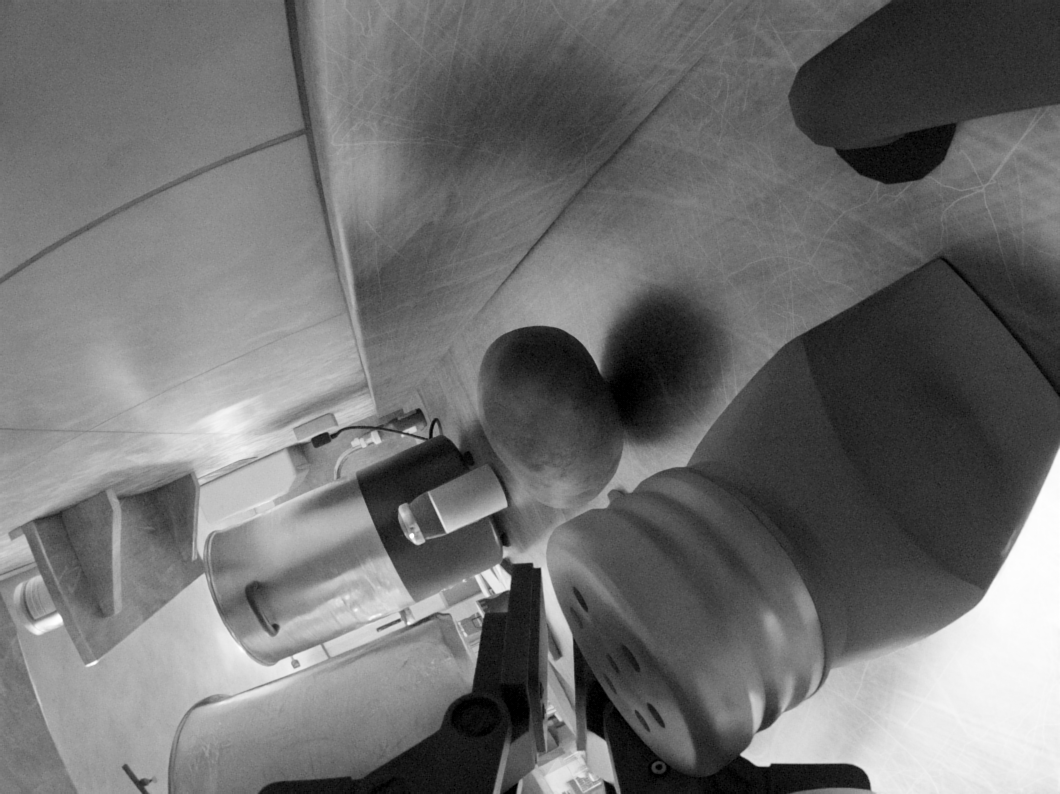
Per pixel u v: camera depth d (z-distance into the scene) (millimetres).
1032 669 68
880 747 130
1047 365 59
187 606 2684
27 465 235
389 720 214
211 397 347
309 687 246
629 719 64
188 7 54
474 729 77
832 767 61
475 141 117
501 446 211
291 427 889
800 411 56
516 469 216
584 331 246
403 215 146
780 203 111
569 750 6781
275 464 1390
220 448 690
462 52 78
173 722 1855
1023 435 52
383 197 128
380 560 659
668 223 155
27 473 250
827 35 74
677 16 84
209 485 1328
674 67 109
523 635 95
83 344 148
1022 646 72
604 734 77
